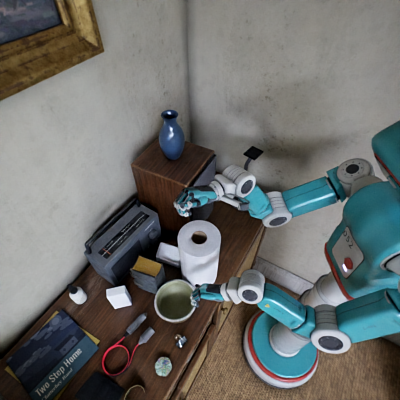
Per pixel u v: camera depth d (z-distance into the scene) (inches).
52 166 26.66
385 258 20.78
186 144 35.61
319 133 36.86
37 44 19.90
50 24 20.67
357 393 53.87
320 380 55.23
